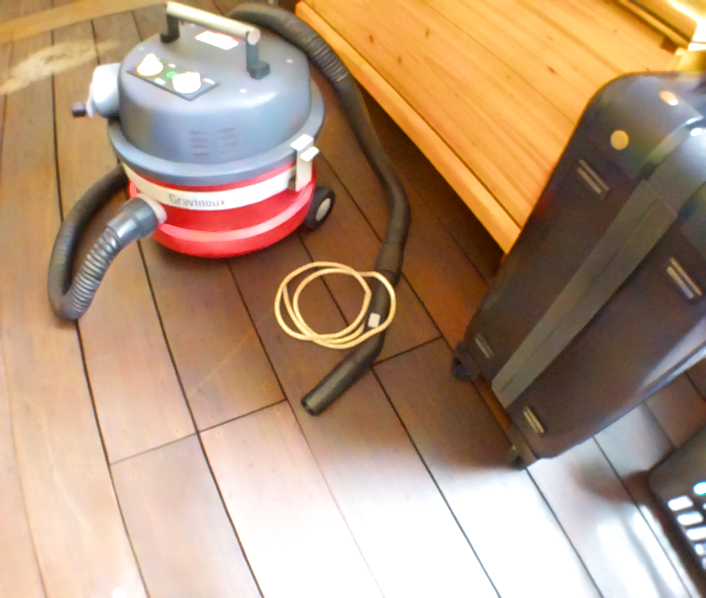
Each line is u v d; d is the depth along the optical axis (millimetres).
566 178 414
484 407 736
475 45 709
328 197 862
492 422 723
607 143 356
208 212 702
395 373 754
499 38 657
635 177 344
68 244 787
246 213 726
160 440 653
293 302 808
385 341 785
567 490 669
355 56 1055
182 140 605
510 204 776
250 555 581
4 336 709
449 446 695
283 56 660
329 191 854
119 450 636
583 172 384
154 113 581
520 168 724
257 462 653
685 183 309
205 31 693
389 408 721
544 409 551
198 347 743
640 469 695
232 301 797
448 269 884
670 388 787
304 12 1198
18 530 548
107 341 730
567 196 420
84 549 552
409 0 811
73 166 946
